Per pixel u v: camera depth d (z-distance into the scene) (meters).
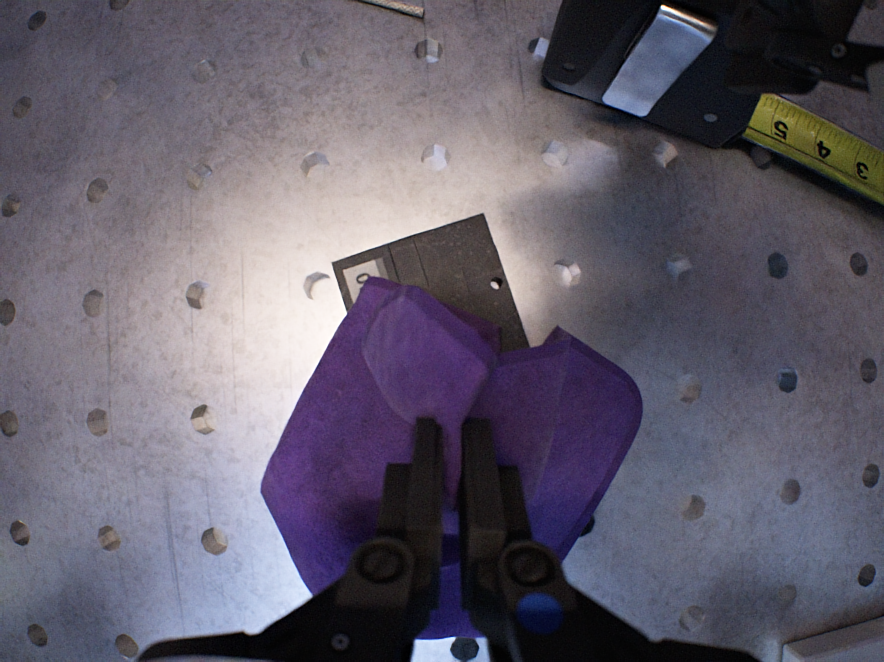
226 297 0.189
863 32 0.203
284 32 0.195
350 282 0.181
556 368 0.156
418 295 0.132
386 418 0.172
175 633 0.181
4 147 0.190
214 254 0.189
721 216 0.195
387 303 0.144
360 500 0.170
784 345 0.193
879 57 0.060
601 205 0.194
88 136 0.191
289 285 0.189
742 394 0.191
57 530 0.182
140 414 0.185
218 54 0.194
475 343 0.117
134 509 0.183
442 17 0.197
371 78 0.194
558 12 0.186
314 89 0.194
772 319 0.193
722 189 0.196
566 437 0.176
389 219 0.192
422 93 0.195
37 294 0.187
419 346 0.124
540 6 0.198
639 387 0.190
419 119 0.194
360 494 0.172
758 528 0.189
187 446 0.185
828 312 0.194
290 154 0.192
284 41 0.195
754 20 0.092
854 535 0.189
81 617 0.180
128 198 0.190
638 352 0.191
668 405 0.190
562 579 0.078
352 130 0.193
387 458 0.174
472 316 0.176
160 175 0.191
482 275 0.179
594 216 0.194
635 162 0.195
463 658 0.186
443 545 0.168
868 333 0.194
